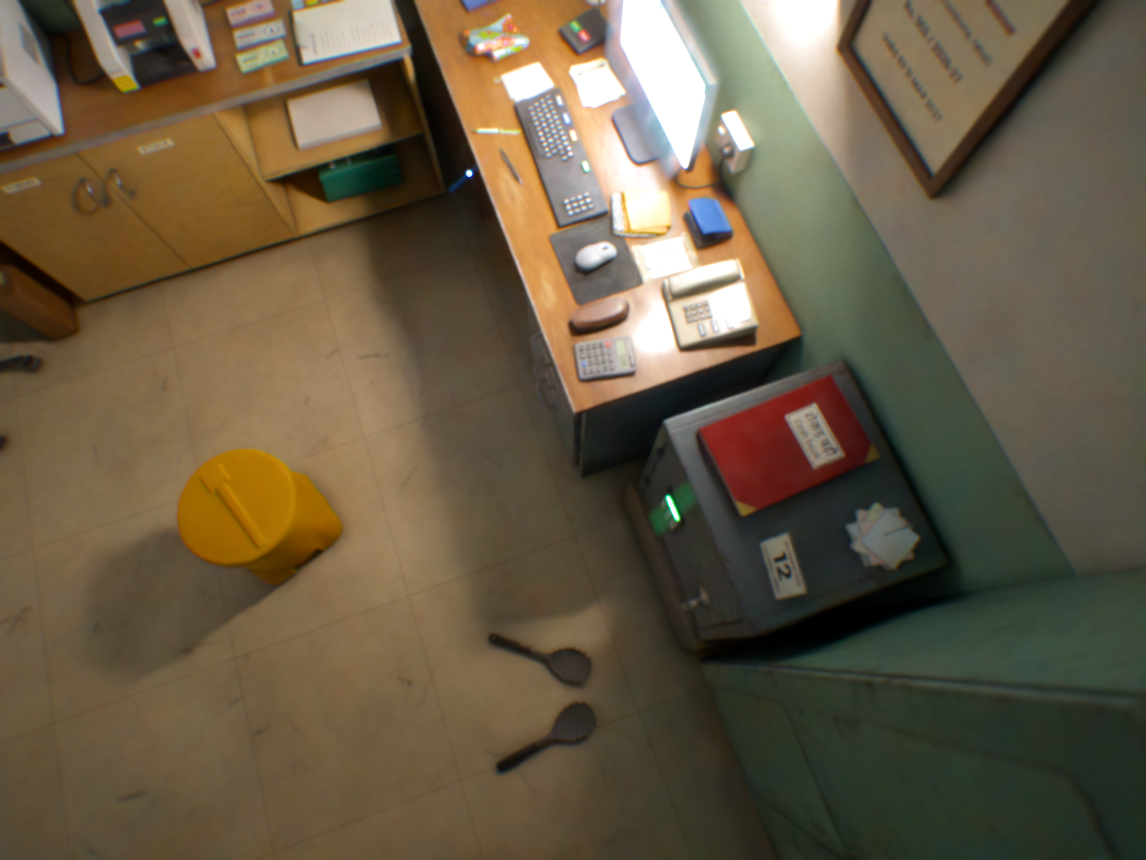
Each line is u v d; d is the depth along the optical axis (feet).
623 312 5.719
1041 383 3.494
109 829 6.941
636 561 7.661
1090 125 2.807
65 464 8.131
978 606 3.879
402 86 8.107
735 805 6.902
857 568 4.700
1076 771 1.869
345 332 8.592
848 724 3.409
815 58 4.380
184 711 7.269
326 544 7.651
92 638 7.515
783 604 4.636
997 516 4.149
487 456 8.065
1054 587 3.571
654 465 5.888
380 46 6.763
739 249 6.003
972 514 4.373
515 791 6.978
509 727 7.162
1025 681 2.101
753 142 5.479
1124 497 3.243
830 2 4.069
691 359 5.694
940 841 2.831
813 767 4.273
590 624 7.463
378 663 7.381
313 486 7.884
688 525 5.400
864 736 3.256
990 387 3.852
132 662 7.431
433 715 7.212
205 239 8.270
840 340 5.207
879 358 4.791
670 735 7.110
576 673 7.279
